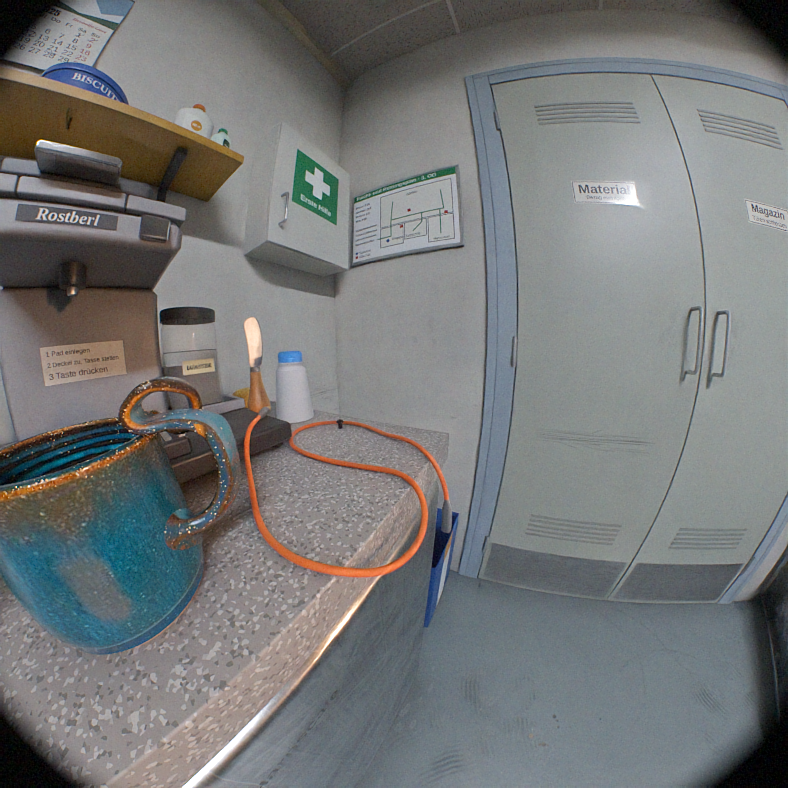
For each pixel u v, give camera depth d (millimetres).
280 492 162
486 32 340
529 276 564
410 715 315
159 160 220
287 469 197
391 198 697
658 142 262
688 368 380
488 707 312
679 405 405
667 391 422
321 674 78
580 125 362
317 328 837
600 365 513
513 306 599
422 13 306
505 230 561
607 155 358
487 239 591
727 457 321
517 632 537
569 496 599
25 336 74
